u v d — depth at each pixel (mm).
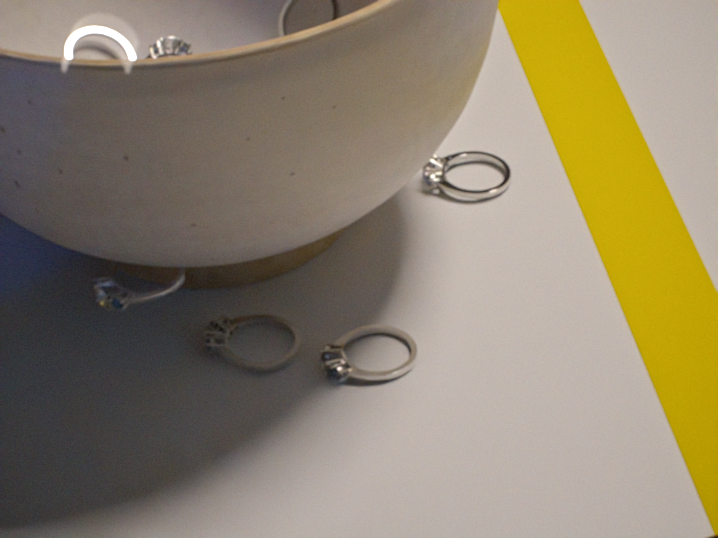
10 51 447
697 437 478
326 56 448
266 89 447
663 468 472
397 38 458
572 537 457
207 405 499
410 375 502
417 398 496
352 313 522
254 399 499
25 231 558
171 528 468
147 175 461
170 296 532
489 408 491
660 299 518
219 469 481
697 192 551
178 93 443
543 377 498
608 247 535
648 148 568
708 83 590
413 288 528
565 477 472
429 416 490
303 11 582
